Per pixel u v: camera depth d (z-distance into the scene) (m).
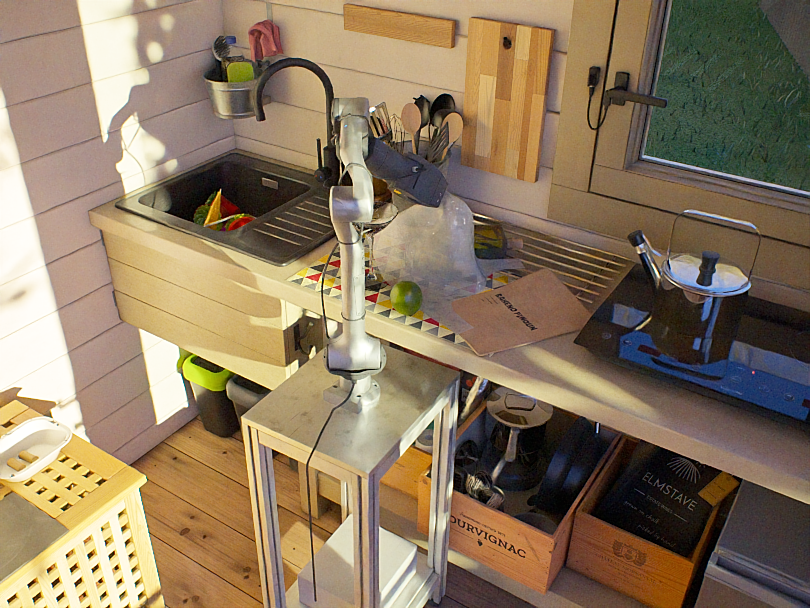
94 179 2.139
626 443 2.182
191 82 2.324
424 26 1.971
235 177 2.464
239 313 2.022
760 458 1.362
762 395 1.420
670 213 1.836
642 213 1.873
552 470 2.031
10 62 1.841
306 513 2.432
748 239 1.762
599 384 1.532
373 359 1.614
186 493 2.493
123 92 2.133
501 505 2.048
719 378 1.459
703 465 2.023
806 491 1.324
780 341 1.552
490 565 2.036
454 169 2.135
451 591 2.198
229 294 2.010
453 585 2.215
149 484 2.523
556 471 2.029
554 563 1.951
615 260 1.958
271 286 1.857
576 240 2.024
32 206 2.005
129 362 2.456
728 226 1.781
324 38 2.180
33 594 1.702
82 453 1.919
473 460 2.234
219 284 2.015
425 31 1.976
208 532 2.361
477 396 2.281
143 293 2.227
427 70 2.045
